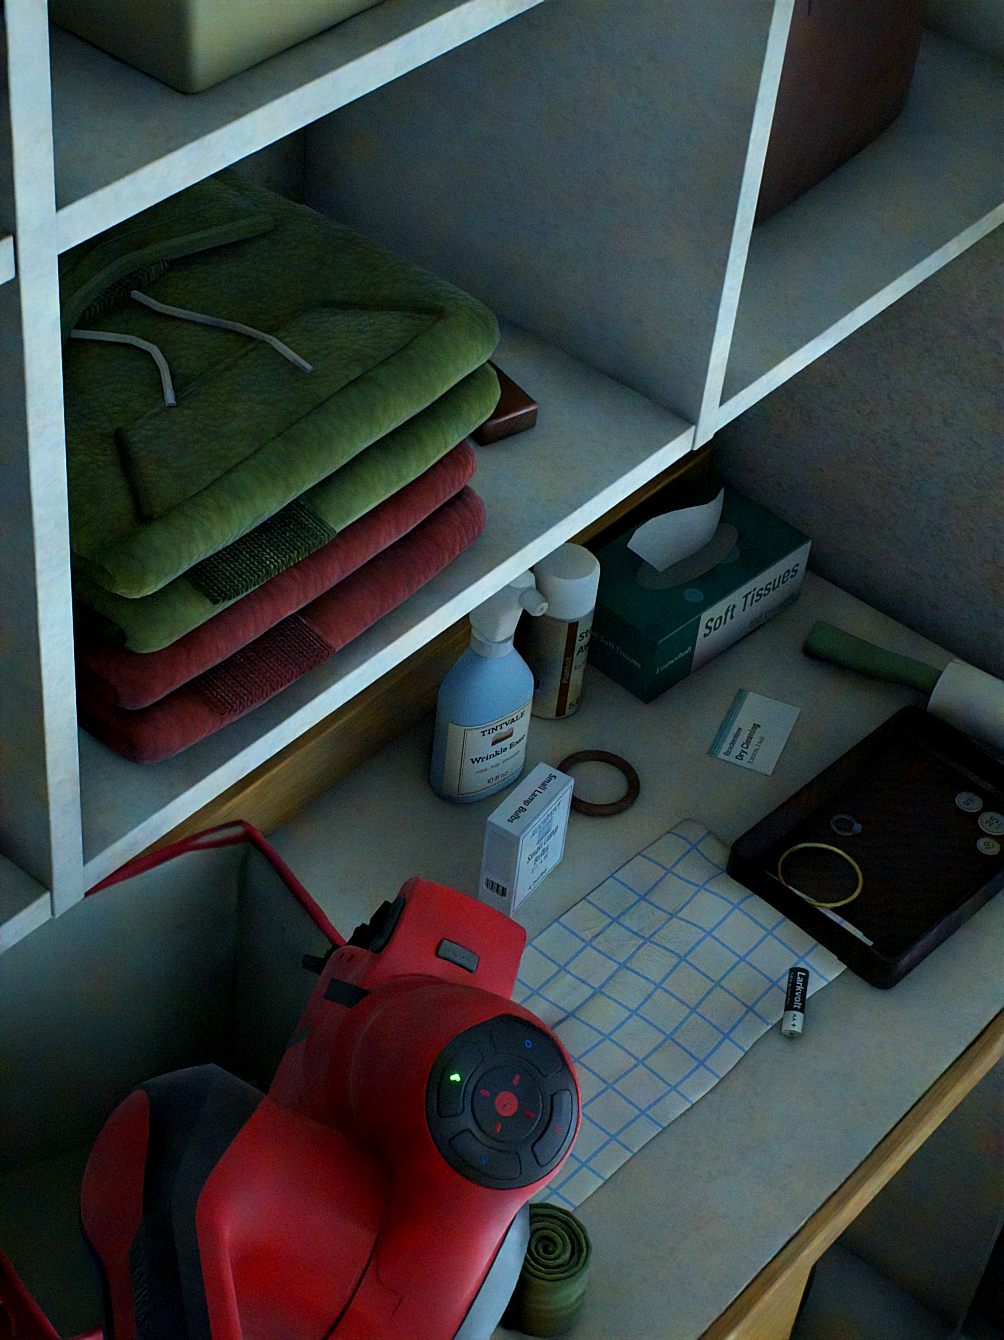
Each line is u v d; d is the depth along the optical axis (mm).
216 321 1229
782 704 2060
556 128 1396
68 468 1159
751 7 1264
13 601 1034
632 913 1879
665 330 1419
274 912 1542
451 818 1938
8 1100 1566
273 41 995
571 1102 1036
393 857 1903
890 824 1965
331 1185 1037
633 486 1416
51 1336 1267
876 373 2046
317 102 1000
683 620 2022
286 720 1239
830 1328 2557
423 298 1246
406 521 1284
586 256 1431
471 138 1445
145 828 1184
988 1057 1815
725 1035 1801
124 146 946
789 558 2097
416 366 1214
